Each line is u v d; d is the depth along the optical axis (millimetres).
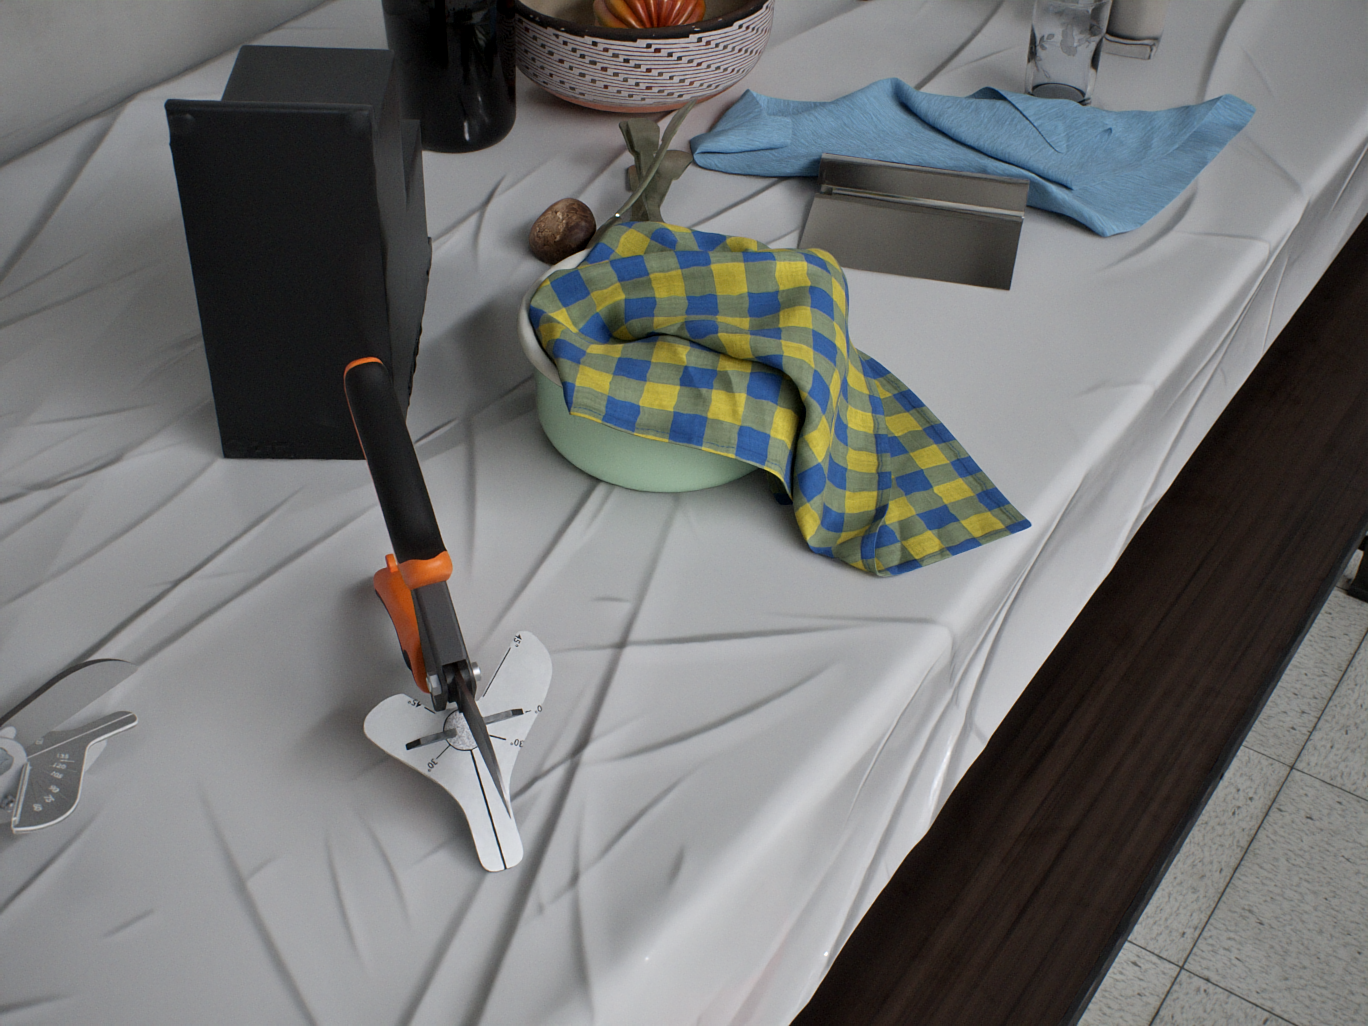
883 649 949
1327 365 1703
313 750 906
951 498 1054
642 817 867
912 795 1014
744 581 1007
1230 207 1315
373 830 866
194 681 941
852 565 1007
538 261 1257
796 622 978
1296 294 1449
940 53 1515
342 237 983
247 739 911
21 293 1213
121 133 1362
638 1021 787
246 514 1044
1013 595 1067
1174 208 1322
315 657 956
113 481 1063
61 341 1171
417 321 1168
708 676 948
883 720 922
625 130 1326
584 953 795
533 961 798
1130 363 1155
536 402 1091
